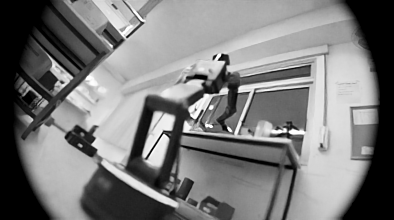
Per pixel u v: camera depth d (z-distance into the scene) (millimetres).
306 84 1806
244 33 2891
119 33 1899
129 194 672
